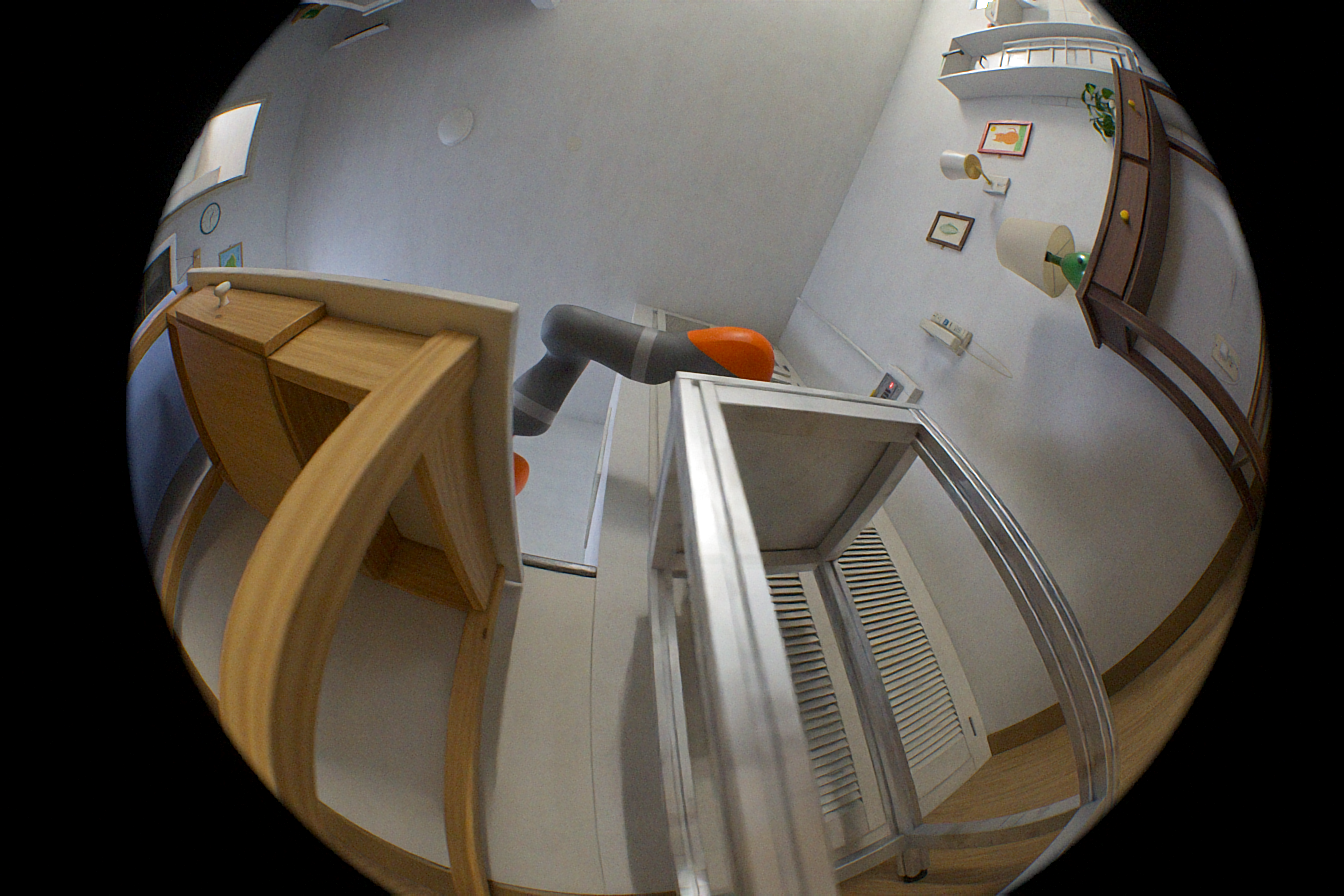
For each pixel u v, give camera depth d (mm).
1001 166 711
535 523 1780
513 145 1408
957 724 436
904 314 1295
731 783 83
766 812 68
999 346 819
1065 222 502
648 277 2086
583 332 682
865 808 270
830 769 365
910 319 1257
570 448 2392
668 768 259
